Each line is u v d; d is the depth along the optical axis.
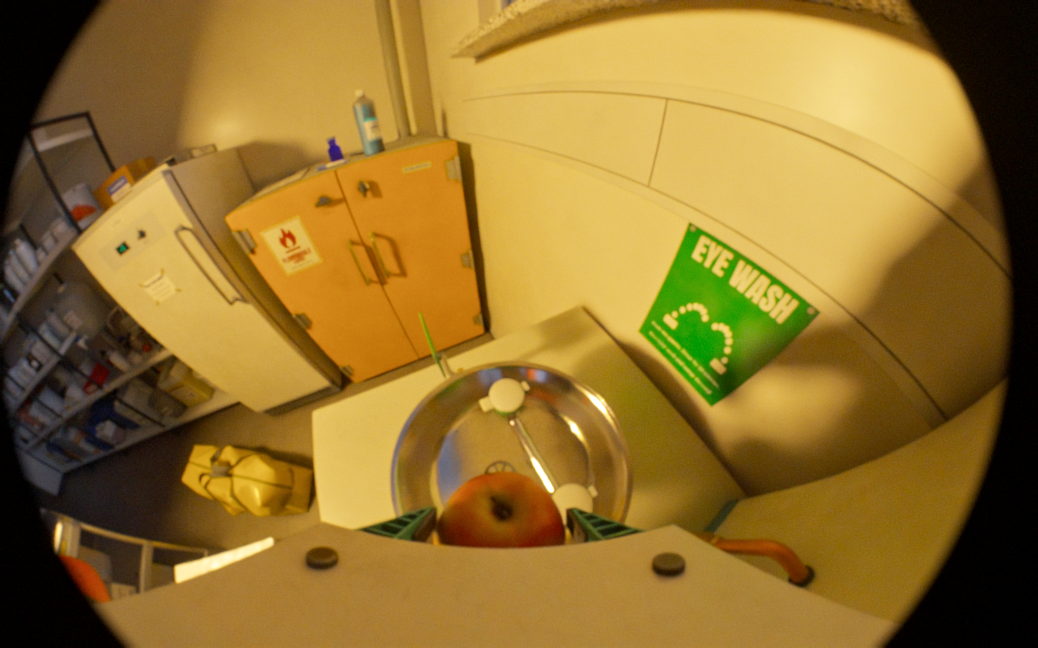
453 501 0.091
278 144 0.842
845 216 0.093
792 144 0.111
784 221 0.145
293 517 0.811
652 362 0.438
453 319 1.399
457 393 0.308
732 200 0.186
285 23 0.491
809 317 0.163
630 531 0.061
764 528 0.139
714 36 0.131
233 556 0.247
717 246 0.251
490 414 0.320
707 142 0.182
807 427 0.174
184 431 0.998
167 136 0.462
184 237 0.463
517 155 0.607
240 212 0.560
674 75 0.197
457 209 0.984
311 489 0.934
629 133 0.262
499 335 1.546
